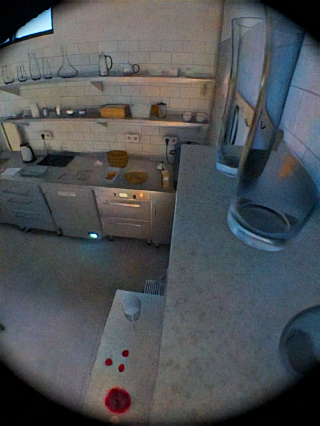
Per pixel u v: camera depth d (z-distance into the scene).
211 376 0.140
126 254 2.344
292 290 0.198
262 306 0.186
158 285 1.791
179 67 1.724
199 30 1.518
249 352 0.153
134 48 1.662
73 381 1.325
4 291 1.879
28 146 2.152
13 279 2.002
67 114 1.890
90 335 1.625
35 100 2.041
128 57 1.714
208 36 1.538
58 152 2.407
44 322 1.679
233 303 0.189
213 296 0.195
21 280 2.002
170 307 0.186
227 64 1.234
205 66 1.692
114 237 2.554
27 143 2.186
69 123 2.177
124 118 1.824
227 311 0.183
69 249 2.377
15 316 1.688
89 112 2.025
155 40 1.606
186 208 0.306
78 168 2.153
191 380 0.138
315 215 0.298
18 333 1.567
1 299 1.804
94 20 1.533
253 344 0.158
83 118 1.831
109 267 2.196
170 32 1.554
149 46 1.641
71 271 2.135
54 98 2.013
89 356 1.489
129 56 1.708
